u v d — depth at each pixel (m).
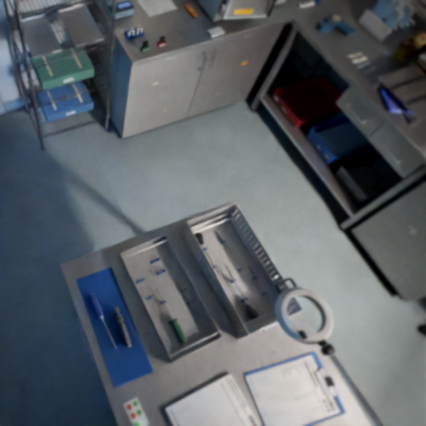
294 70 3.647
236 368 1.578
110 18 2.599
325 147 2.854
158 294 1.715
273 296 1.711
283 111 3.117
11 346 2.467
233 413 1.488
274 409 1.504
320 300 1.282
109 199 2.977
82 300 1.704
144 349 1.608
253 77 3.095
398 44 2.500
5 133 3.269
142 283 1.742
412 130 2.168
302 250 2.791
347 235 2.850
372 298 2.631
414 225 2.290
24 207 2.938
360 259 2.762
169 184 3.045
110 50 2.549
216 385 1.533
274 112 3.145
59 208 2.937
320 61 3.295
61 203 2.957
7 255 2.756
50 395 2.336
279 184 3.053
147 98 2.805
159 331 1.640
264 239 2.830
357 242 2.824
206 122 3.343
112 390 1.536
